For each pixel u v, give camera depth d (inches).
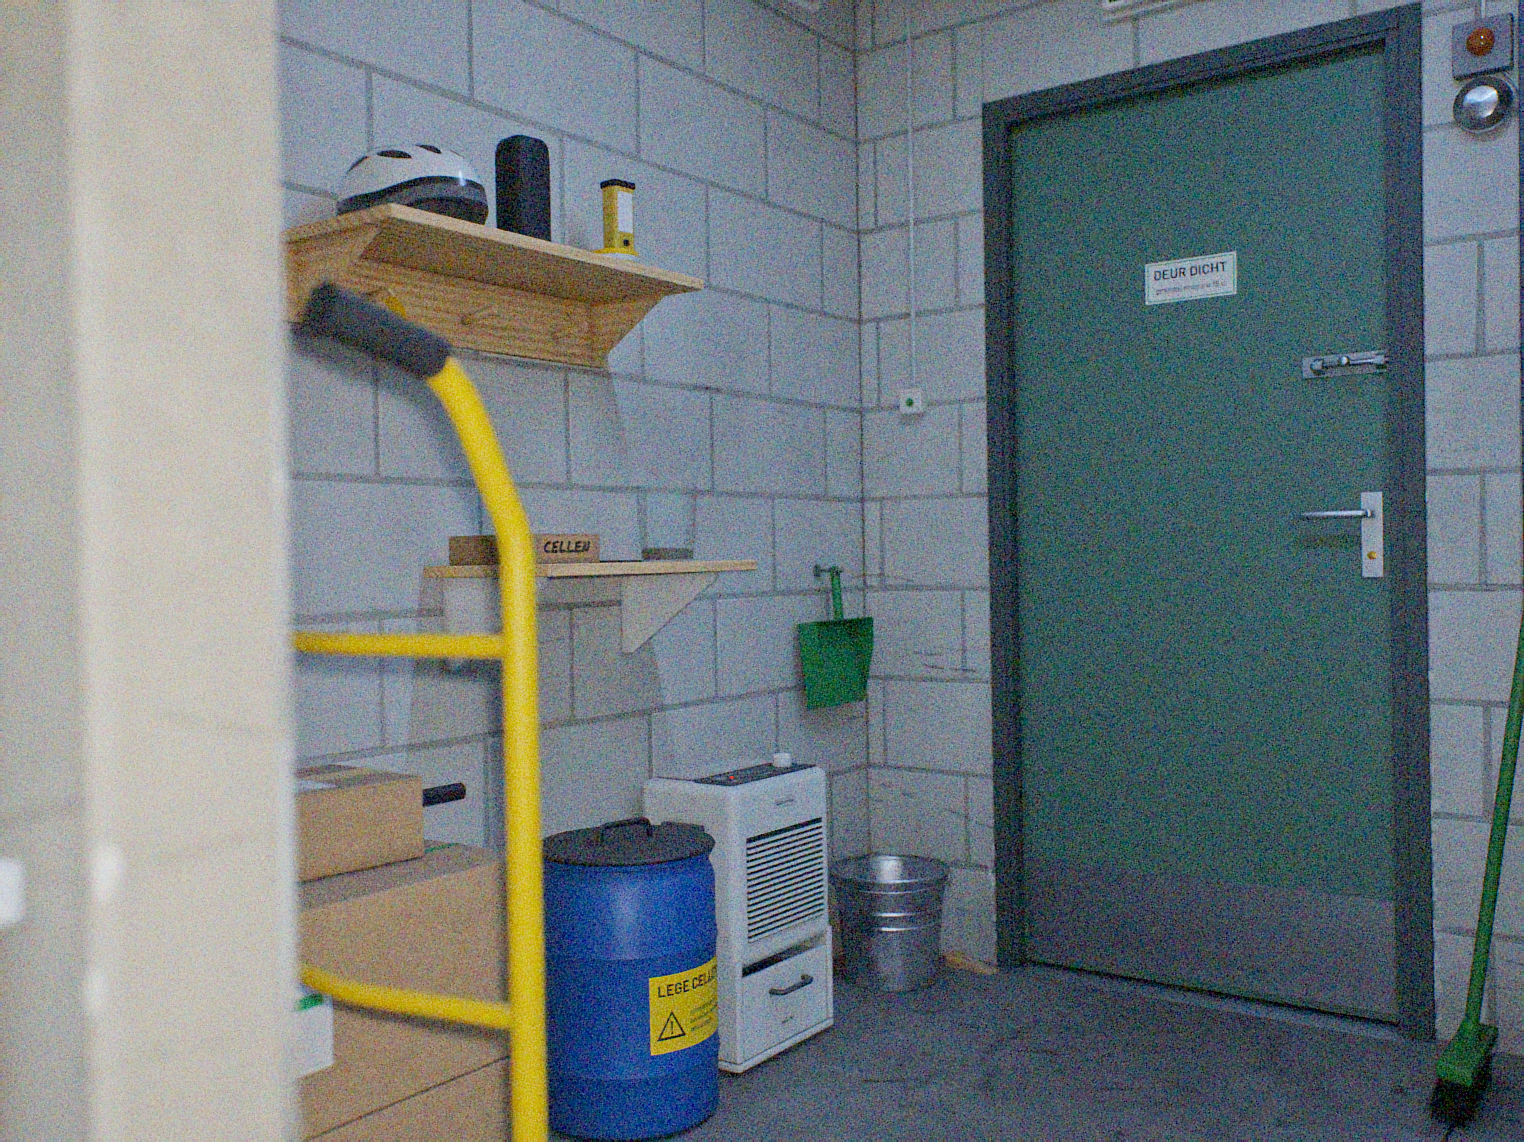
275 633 27.69
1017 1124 94.94
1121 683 125.47
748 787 105.27
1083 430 127.17
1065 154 127.76
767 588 125.76
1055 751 129.32
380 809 66.49
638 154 112.07
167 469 25.88
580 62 106.65
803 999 110.64
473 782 97.07
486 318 97.41
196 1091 26.25
